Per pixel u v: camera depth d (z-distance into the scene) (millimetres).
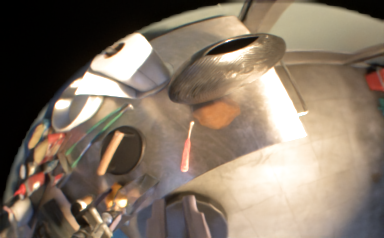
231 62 128
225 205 1392
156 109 262
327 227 1868
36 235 189
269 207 1519
